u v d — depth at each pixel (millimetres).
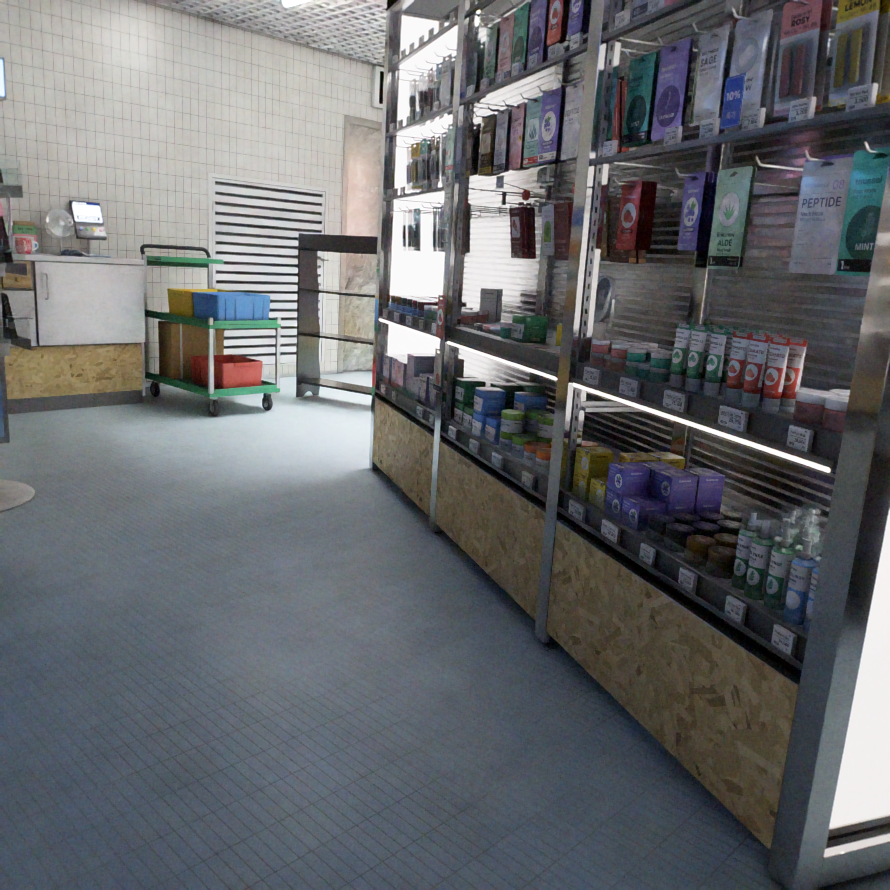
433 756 1699
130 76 5320
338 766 1647
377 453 3808
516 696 1954
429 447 3090
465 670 2063
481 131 2740
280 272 6424
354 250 5257
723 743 1515
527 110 2404
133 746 1672
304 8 5245
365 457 4174
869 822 1432
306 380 5732
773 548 1437
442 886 1348
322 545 2883
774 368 1416
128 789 1540
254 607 2353
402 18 3487
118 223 5452
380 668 2048
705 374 1602
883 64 1286
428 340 3860
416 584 2589
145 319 5332
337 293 5395
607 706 1934
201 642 2127
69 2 4978
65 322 4762
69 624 2182
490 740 1768
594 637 1954
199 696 1872
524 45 2384
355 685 1960
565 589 2087
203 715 1797
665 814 1560
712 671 1541
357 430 4803
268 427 4740
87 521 2984
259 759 1654
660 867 1420
